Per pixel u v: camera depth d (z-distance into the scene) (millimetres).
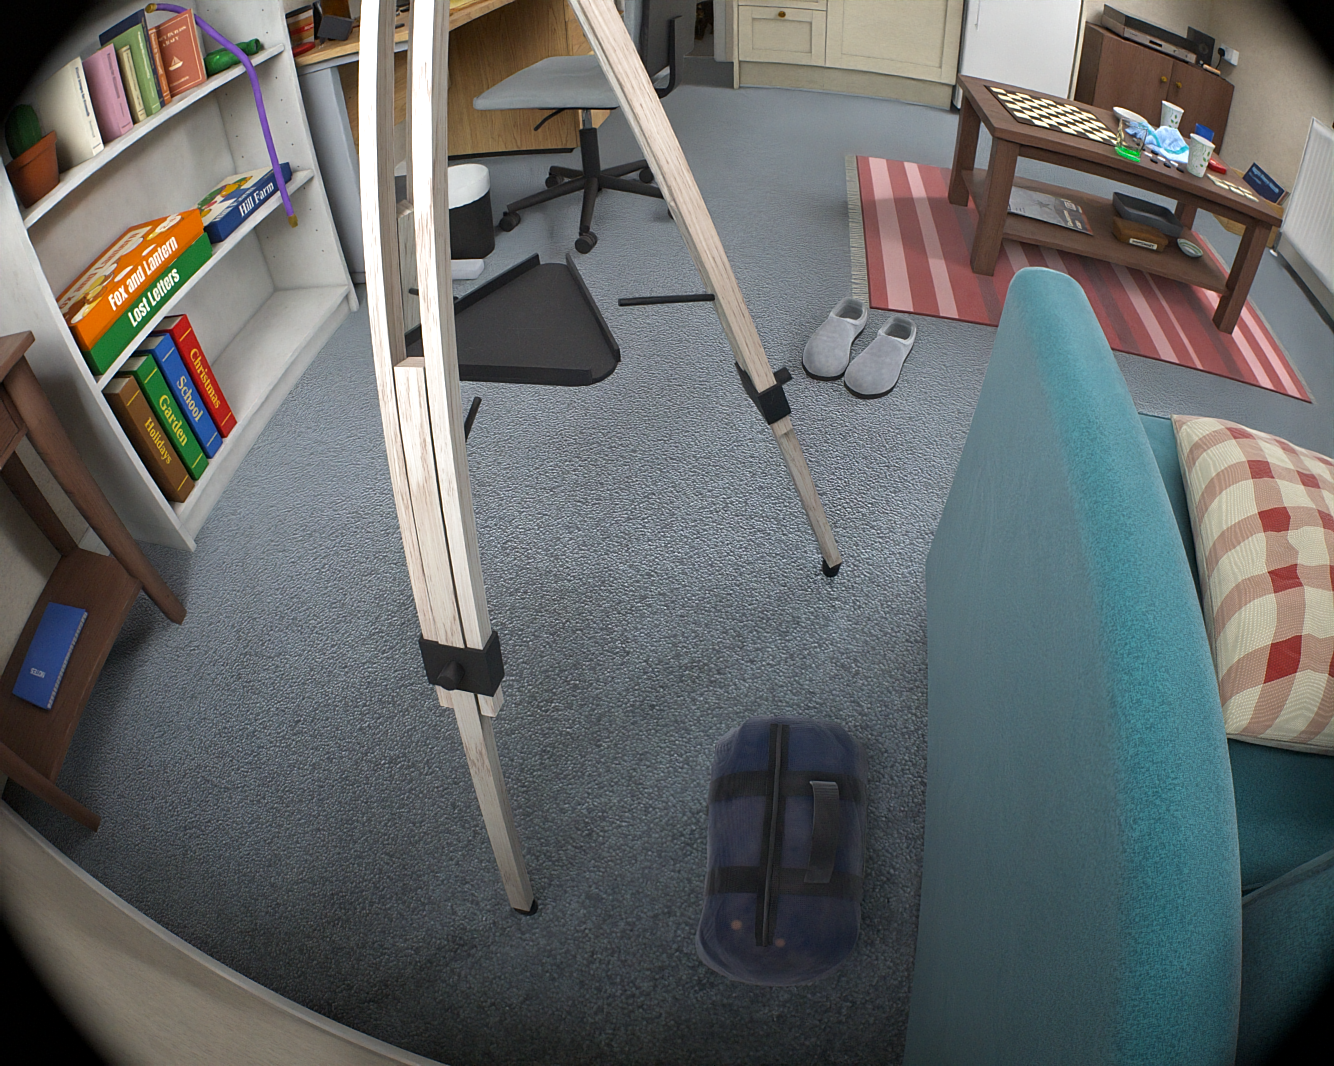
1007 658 624
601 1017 741
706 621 1122
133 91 844
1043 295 648
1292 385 1520
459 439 501
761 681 1052
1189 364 1547
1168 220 1840
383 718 1017
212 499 1307
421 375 465
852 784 773
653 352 1557
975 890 573
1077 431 527
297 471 1368
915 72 2654
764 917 669
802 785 765
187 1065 253
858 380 1417
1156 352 1572
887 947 787
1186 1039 225
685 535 1231
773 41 2681
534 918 829
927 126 2609
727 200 2055
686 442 1374
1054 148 1420
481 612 575
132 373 1020
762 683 1050
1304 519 505
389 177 412
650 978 777
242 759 957
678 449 1362
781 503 1271
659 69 1550
